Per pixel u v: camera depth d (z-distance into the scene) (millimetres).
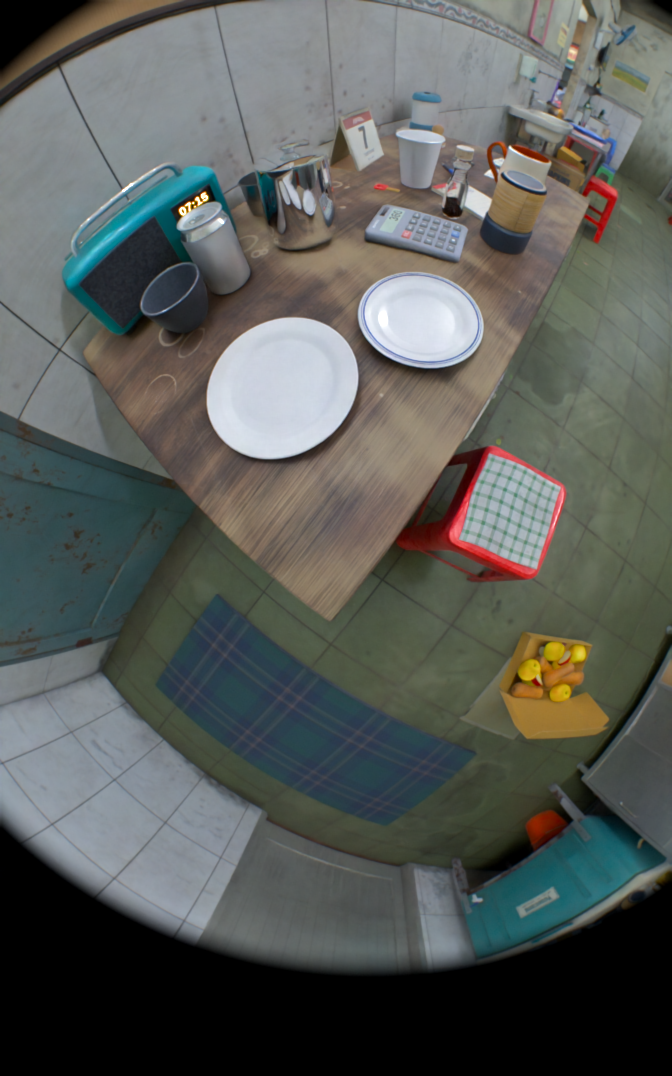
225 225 267
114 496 601
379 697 838
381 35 225
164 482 771
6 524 298
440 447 299
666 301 1401
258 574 965
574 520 1003
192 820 373
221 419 292
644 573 920
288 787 687
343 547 273
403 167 403
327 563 269
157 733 721
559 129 733
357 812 629
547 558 968
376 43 246
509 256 383
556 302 1304
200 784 591
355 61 280
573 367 1191
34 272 192
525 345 1216
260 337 321
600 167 1722
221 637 875
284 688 827
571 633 876
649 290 1415
